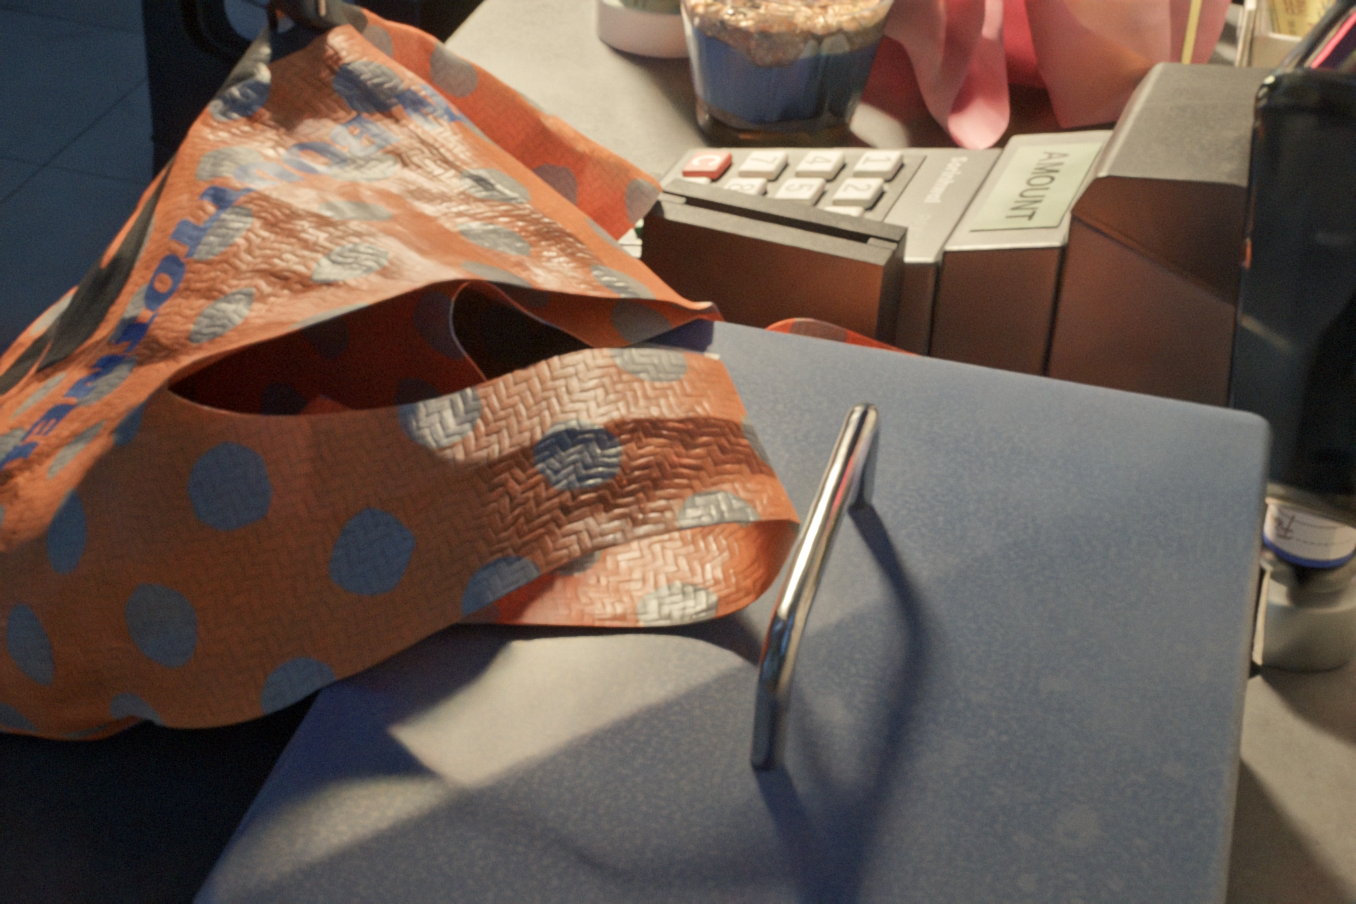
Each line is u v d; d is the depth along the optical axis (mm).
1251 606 627
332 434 588
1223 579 634
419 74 799
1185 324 843
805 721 576
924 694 587
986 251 854
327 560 583
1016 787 562
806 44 1003
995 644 605
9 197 3082
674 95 1084
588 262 687
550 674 584
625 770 557
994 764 568
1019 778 564
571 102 1071
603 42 1125
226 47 2773
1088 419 694
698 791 553
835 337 798
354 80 726
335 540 583
